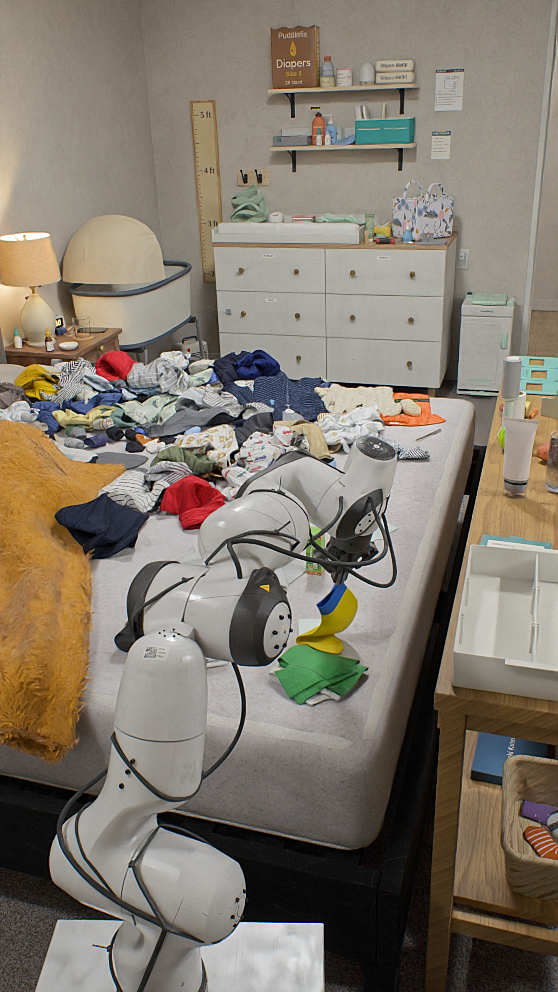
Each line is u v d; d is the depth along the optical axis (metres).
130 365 3.163
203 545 1.077
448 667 1.396
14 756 1.716
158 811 0.972
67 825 1.040
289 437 2.535
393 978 1.553
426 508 2.280
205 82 4.829
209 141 4.946
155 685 0.951
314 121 4.647
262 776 1.527
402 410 2.977
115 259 4.007
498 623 1.498
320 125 4.646
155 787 0.959
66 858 1.013
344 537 1.361
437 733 1.925
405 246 4.377
